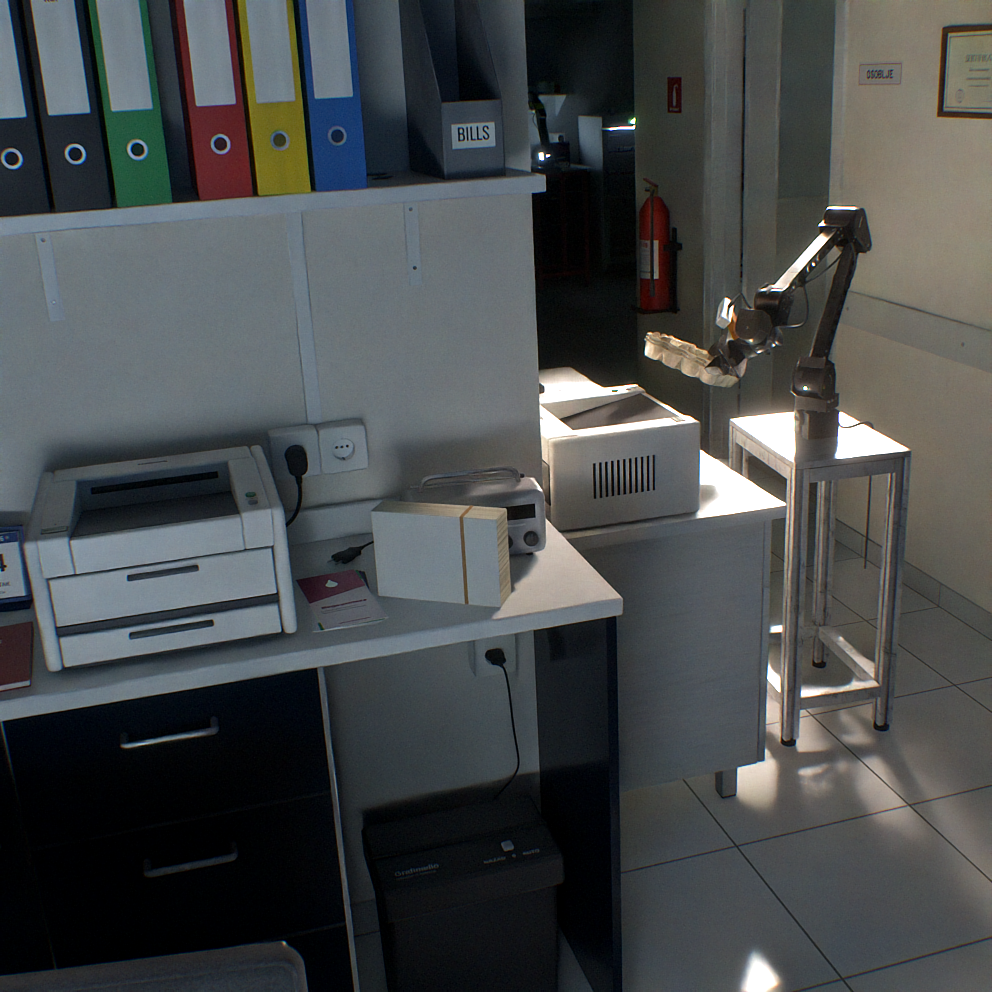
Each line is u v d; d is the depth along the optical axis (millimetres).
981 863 2583
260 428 2091
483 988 2165
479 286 2123
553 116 10263
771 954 2354
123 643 1710
